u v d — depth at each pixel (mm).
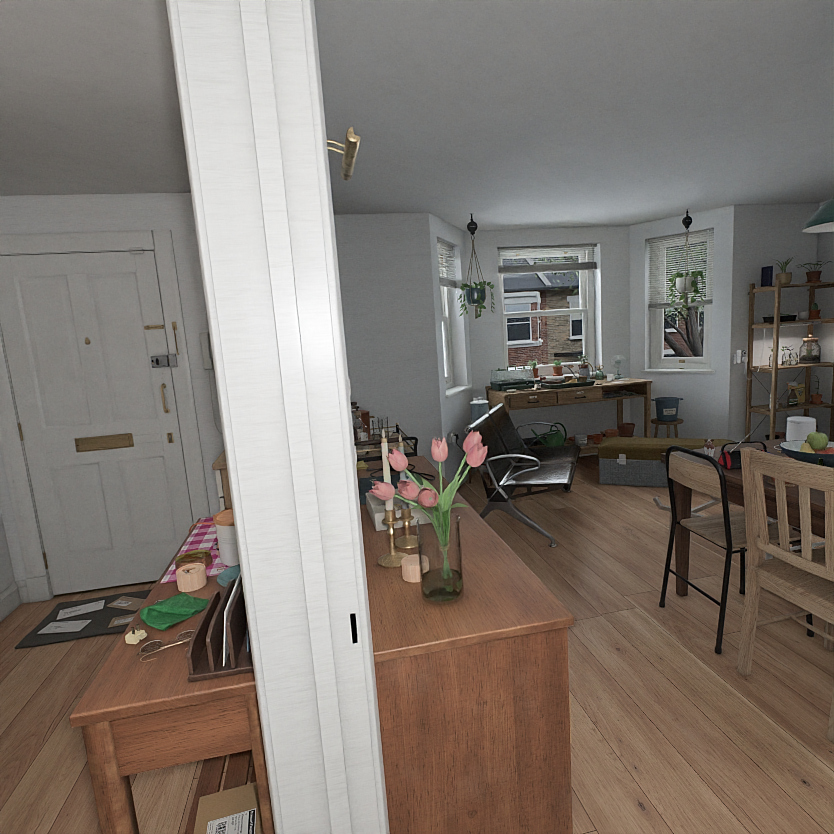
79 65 1600
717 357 4962
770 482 2067
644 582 2845
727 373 4923
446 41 1717
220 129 673
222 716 963
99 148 2254
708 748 1732
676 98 2294
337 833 838
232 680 955
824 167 3616
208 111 667
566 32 1713
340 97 2064
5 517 3032
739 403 4979
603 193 3924
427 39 1698
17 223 2838
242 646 1039
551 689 1148
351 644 810
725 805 1528
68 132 2072
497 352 5260
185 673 985
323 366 742
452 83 2012
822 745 1713
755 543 1983
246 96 674
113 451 3099
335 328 743
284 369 720
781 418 5099
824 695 1932
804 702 1904
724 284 4824
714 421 5071
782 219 4790
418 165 2969
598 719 1891
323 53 1738
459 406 4870
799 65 2061
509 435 4234
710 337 5095
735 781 1604
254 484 746
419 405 4355
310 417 748
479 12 1572
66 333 2965
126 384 3065
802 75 2152
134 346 3045
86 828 1596
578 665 2196
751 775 1621
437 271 4334
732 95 2303
